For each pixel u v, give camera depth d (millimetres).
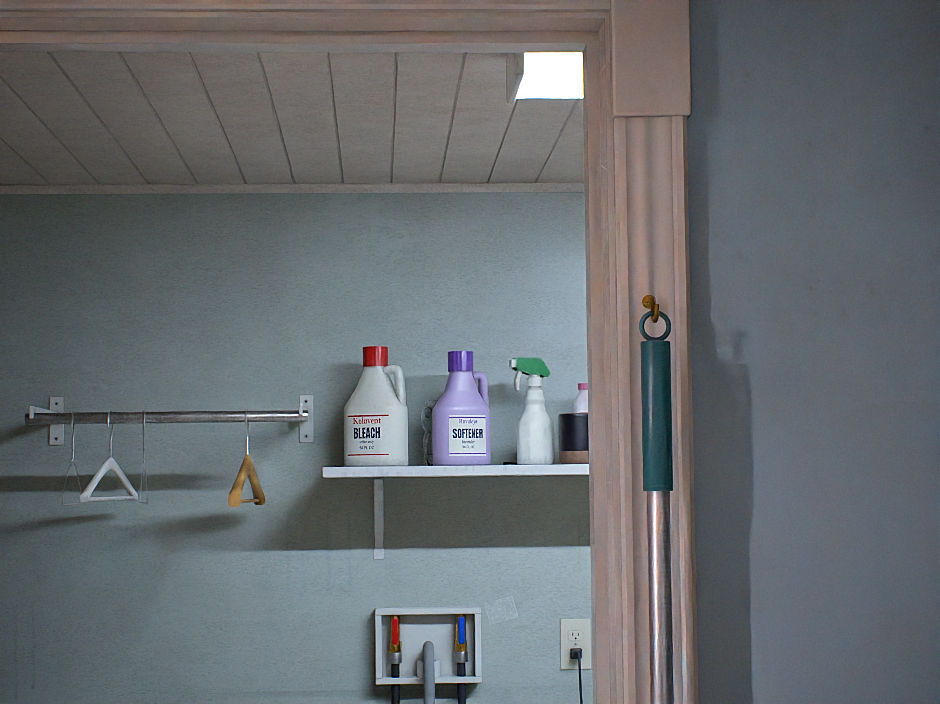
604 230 1629
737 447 1591
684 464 1570
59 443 4246
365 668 4251
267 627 4246
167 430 4267
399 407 4120
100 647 4224
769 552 1586
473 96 3367
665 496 1526
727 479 1589
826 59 1620
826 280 1606
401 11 1602
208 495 4261
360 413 4123
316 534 4267
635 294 1583
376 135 3728
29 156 3916
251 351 4290
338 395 4293
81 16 1589
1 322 4266
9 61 3049
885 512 1594
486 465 4010
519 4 1595
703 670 1576
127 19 1599
